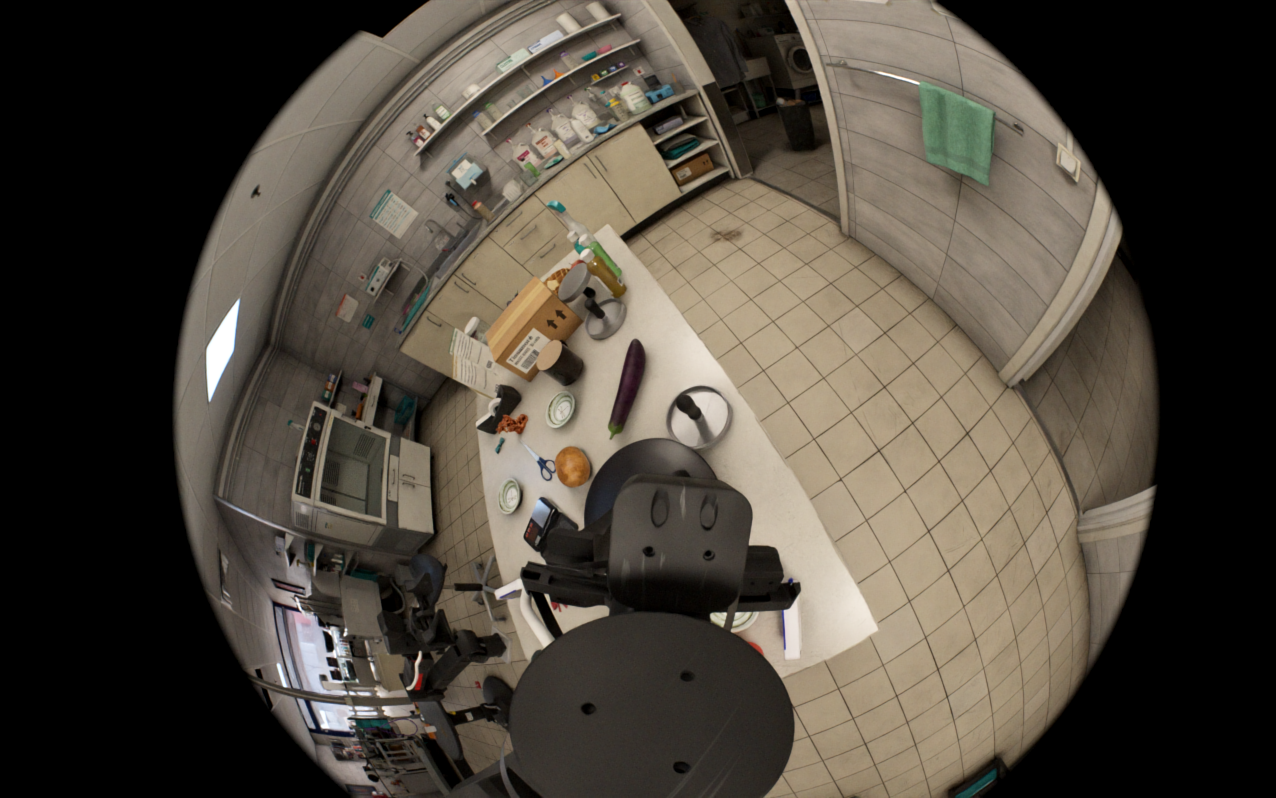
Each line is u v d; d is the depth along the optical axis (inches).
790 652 12.35
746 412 21.47
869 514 39.70
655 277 78.06
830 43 15.19
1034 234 12.33
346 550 61.95
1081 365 19.43
